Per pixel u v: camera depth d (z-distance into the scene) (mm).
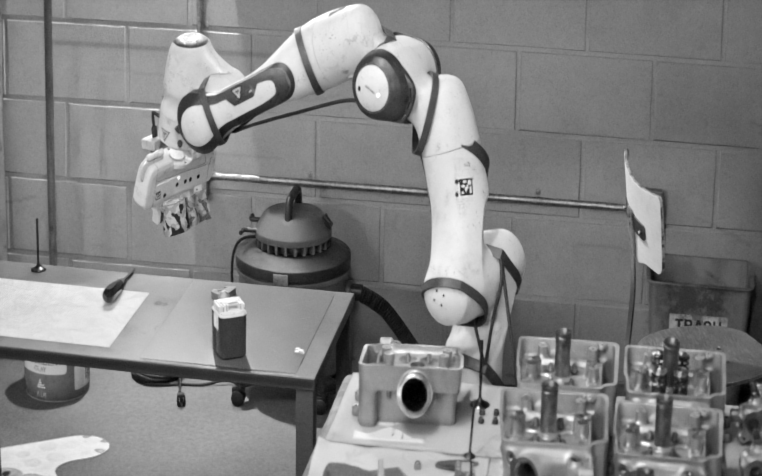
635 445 2855
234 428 5110
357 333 5558
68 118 5567
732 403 5133
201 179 3665
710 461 2784
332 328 3775
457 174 3248
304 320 3806
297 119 5451
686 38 5216
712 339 4466
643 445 2856
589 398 2939
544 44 5285
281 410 5231
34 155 5606
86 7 5481
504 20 5289
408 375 3034
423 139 3255
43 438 5001
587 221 5377
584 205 5345
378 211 5468
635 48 5245
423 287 3236
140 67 5492
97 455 4915
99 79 5521
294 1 5376
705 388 3036
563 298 5437
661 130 5283
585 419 2931
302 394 3551
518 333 5477
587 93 5294
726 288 5041
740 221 5301
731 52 5202
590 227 5375
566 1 5249
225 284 3985
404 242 5475
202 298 3904
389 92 3227
